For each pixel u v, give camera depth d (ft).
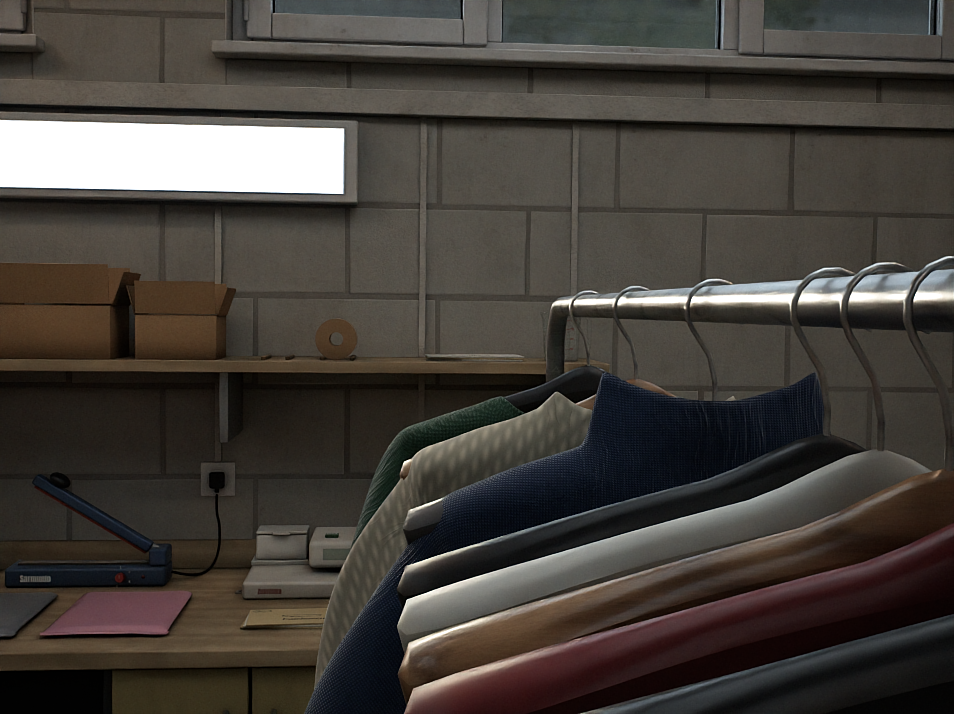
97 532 8.879
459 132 8.971
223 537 8.967
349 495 9.038
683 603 1.351
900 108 9.164
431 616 1.540
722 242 9.194
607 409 2.424
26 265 7.921
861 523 1.372
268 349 8.924
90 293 7.991
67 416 8.815
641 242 9.137
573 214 9.050
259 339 8.914
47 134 8.524
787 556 1.361
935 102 9.290
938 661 0.973
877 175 9.280
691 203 9.158
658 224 9.143
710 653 1.166
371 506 3.897
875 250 9.314
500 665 1.204
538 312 9.097
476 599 1.537
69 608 7.551
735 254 9.208
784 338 9.283
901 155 9.290
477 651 1.327
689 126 9.127
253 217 8.865
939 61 9.560
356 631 2.385
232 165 8.652
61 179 8.549
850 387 9.353
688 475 2.396
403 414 9.042
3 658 6.681
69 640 6.947
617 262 9.129
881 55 9.442
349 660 2.366
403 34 9.094
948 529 1.197
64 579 8.236
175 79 8.760
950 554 1.181
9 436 8.783
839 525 1.374
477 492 2.375
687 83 9.105
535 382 9.122
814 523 1.386
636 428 2.408
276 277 8.903
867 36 9.423
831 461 1.771
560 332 4.743
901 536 1.369
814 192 9.240
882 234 9.306
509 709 1.147
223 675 6.847
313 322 8.944
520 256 9.060
